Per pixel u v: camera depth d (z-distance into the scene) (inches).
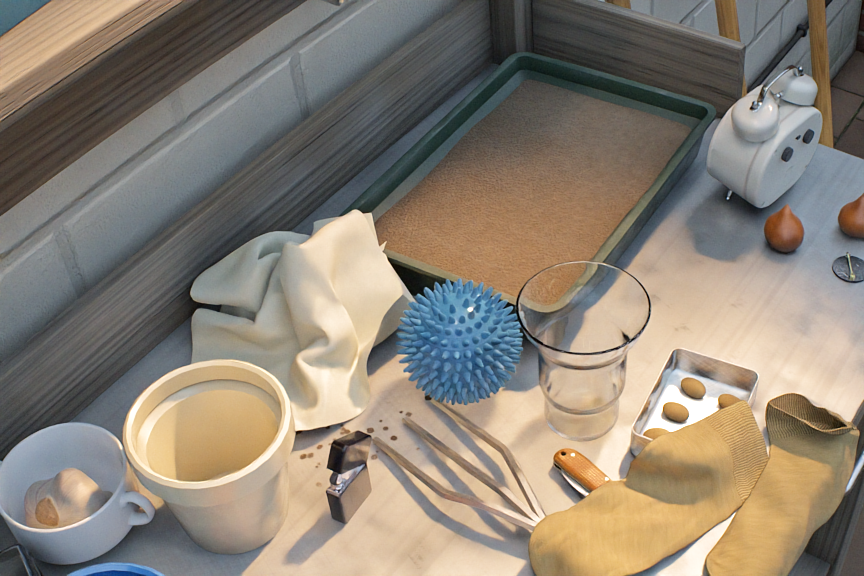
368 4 46.26
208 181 42.55
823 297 39.43
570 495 34.40
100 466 35.50
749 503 33.36
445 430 36.64
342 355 38.17
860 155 99.89
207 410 34.38
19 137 30.96
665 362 36.41
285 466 32.91
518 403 37.19
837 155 45.14
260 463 30.85
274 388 32.79
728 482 33.54
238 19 36.31
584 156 43.90
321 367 37.65
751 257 41.20
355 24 46.08
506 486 34.85
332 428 37.08
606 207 41.65
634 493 33.47
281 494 33.25
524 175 43.36
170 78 34.89
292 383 38.41
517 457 35.62
